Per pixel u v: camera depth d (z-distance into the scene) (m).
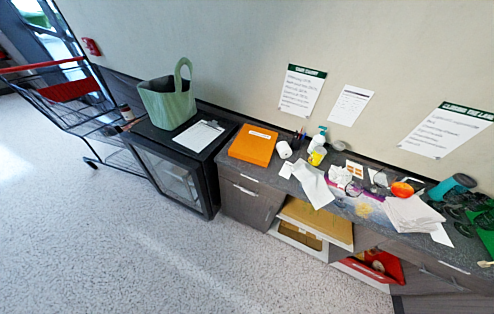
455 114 0.671
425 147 0.797
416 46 0.599
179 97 0.928
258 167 0.862
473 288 0.708
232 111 1.175
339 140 0.973
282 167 0.879
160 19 0.951
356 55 0.687
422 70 0.633
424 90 0.668
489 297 0.749
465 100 0.637
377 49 0.648
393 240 0.739
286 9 0.685
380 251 1.233
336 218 1.074
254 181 0.891
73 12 1.203
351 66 0.718
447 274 0.720
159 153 0.886
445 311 0.883
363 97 0.770
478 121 0.656
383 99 0.747
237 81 1.003
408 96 0.703
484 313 0.746
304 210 1.087
